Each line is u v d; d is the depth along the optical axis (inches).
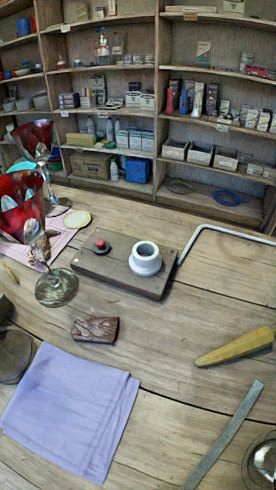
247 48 43.60
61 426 8.30
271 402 8.85
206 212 73.12
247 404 8.75
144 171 74.82
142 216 19.32
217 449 7.40
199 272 15.09
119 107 60.94
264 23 30.46
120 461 7.35
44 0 41.58
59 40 54.60
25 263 15.59
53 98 63.72
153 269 13.80
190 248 16.66
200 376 10.30
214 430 8.24
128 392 9.75
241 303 13.27
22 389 9.22
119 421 8.70
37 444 7.51
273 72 42.94
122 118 72.85
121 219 19.08
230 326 12.23
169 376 10.39
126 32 50.95
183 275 14.95
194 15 34.45
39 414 8.61
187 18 35.42
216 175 74.90
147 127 72.10
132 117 71.32
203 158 60.40
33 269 15.40
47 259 15.87
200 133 66.70
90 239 16.26
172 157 64.04
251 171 57.78
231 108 57.25
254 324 12.18
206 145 65.31
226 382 9.95
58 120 69.91
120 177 82.59
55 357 10.80
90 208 20.25
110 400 9.38
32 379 9.63
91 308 13.31
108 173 79.37
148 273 13.73
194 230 18.02
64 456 7.25
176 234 17.72
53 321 12.61
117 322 12.39
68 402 9.20
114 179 79.97
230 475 6.53
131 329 12.35
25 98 73.76
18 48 62.75
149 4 43.04
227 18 32.96
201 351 11.28
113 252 15.36
